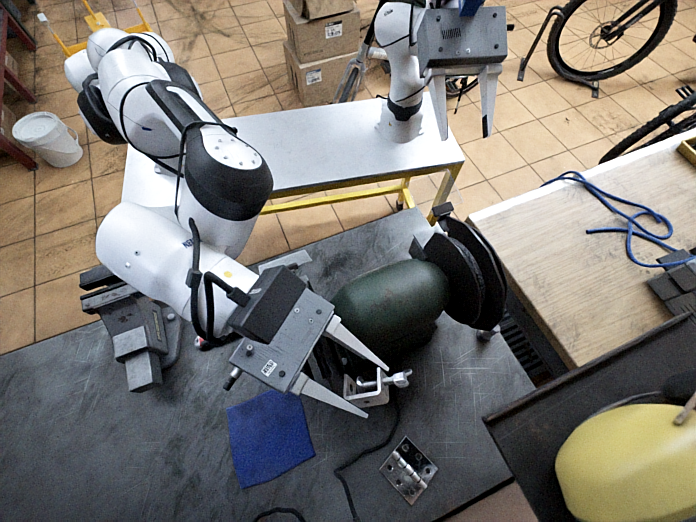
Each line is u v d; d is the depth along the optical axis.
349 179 1.100
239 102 2.403
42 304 1.687
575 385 0.238
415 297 0.520
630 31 2.857
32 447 0.616
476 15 0.458
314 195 2.018
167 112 0.394
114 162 2.130
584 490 0.165
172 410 0.647
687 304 0.705
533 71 2.593
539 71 2.593
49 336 1.612
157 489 0.588
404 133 1.138
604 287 0.773
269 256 1.823
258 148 1.152
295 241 1.868
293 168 1.111
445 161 1.130
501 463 0.610
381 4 1.543
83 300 0.608
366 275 0.560
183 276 0.342
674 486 0.145
